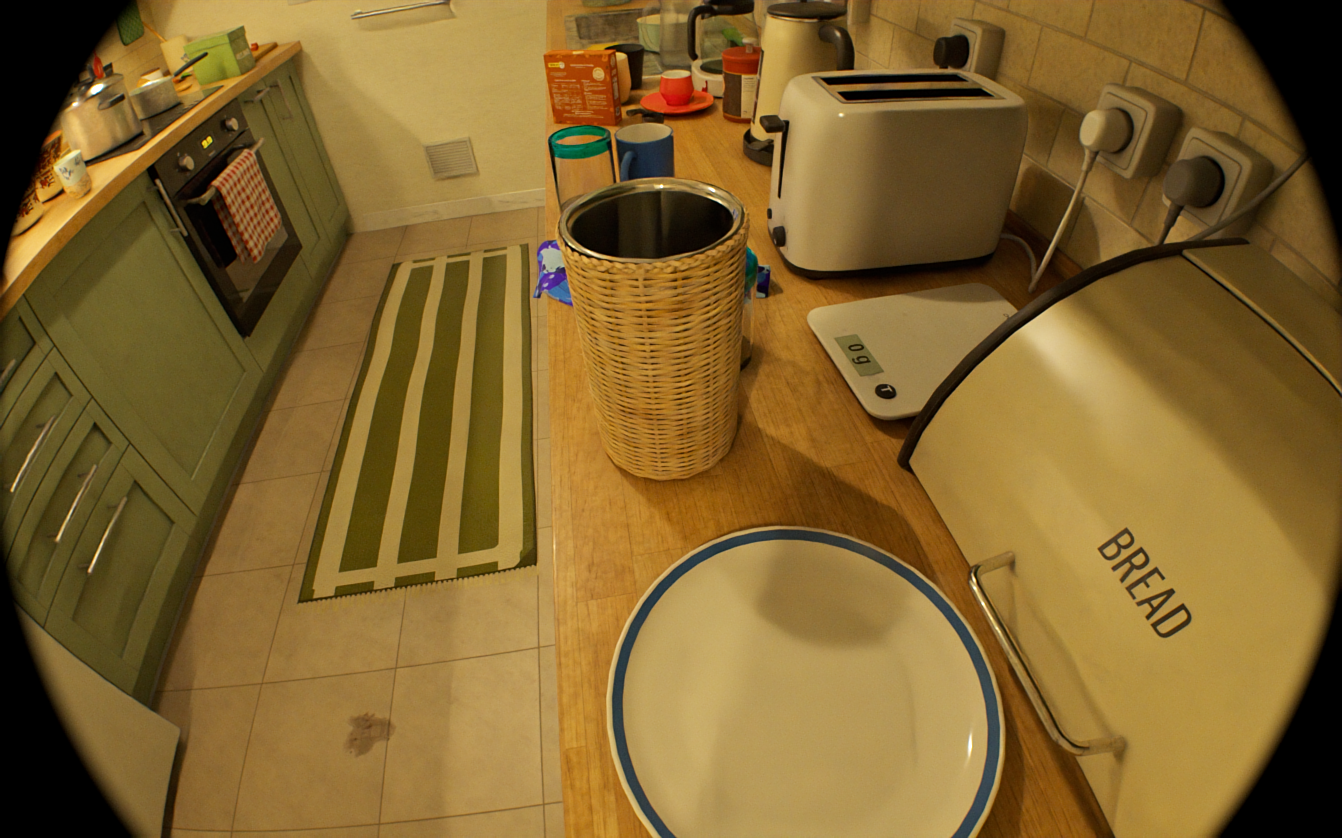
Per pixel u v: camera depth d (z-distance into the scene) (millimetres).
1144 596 282
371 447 1791
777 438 511
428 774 1131
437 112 2567
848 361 553
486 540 1531
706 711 348
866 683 354
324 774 1126
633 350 385
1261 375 289
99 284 1197
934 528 439
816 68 827
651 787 311
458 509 1608
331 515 1608
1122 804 273
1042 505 346
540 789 1110
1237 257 362
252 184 1753
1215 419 288
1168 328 330
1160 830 245
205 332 1600
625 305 361
